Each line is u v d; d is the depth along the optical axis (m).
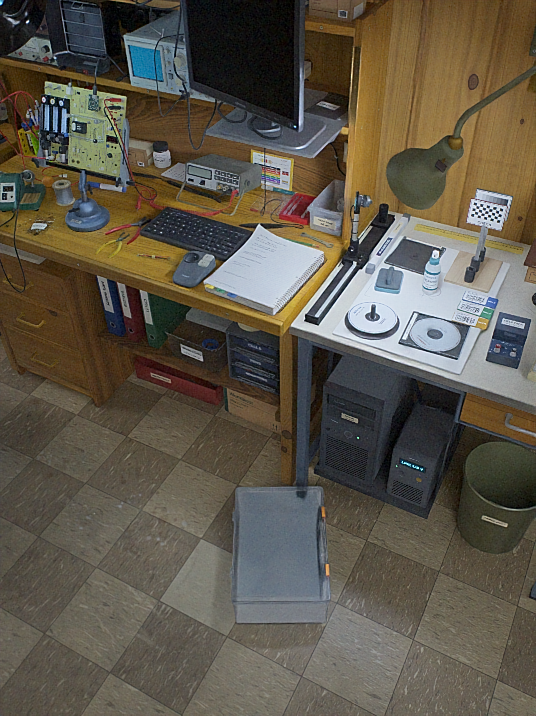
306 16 1.619
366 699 1.739
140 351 2.287
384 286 1.748
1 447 2.380
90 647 1.853
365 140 1.797
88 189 1.957
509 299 1.734
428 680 1.770
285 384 1.917
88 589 1.979
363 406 1.854
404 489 1.989
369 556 2.038
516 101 1.846
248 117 1.748
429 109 1.974
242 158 2.166
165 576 2.004
